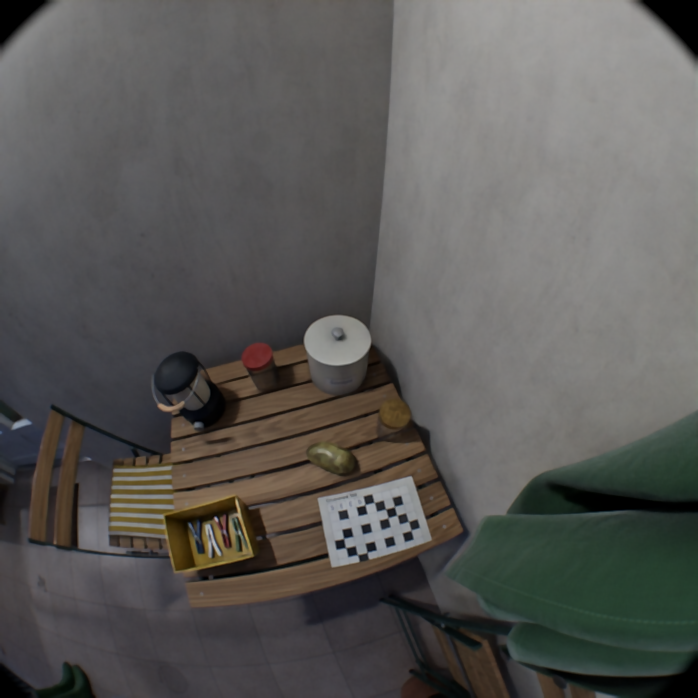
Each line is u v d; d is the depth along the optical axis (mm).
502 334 319
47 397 552
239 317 665
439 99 252
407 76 277
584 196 147
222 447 546
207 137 320
